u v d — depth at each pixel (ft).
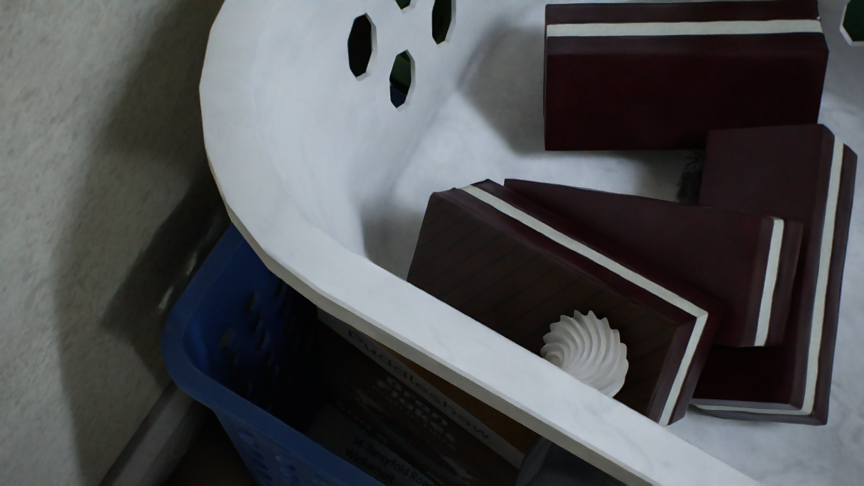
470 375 1.811
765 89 2.414
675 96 2.426
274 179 1.883
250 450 2.876
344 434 3.311
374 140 2.394
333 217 2.215
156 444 3.094
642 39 2.406
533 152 2.567
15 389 2.370
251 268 2.625
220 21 1.947
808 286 2.283
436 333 1.825
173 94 2.318
